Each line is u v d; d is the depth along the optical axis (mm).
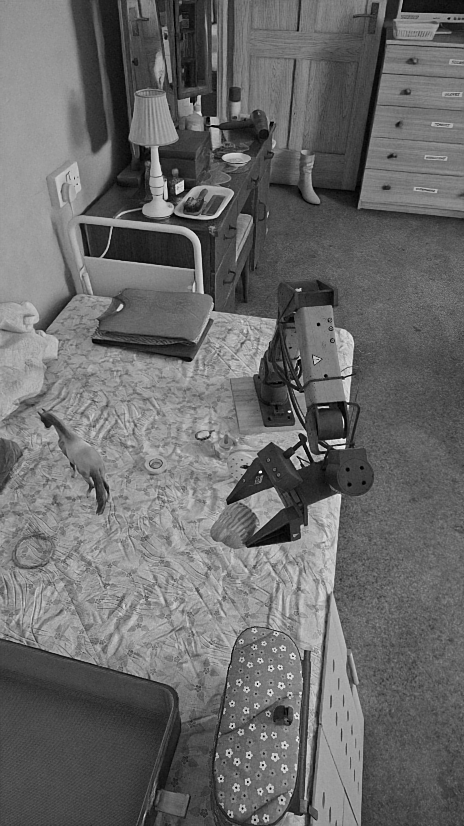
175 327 1475
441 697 1400
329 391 929
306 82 3517
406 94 3148
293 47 3408
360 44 3324
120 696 828
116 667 896
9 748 802
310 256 3165
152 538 1082
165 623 954
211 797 717
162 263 1833
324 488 905
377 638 1511
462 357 2469
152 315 1528
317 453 921
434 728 1347
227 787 654
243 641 786
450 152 3314
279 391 1305
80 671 801
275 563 1043
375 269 3062
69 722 829
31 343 1338
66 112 1618
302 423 1087
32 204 1517
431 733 1338
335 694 982
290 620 959
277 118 3703
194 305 1555
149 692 786
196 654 914
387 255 3188
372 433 2102
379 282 2955
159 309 1549
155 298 1592
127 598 987
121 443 1269
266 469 848
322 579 1027
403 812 1220
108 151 1938
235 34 3429
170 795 689
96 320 1642
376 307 2769
